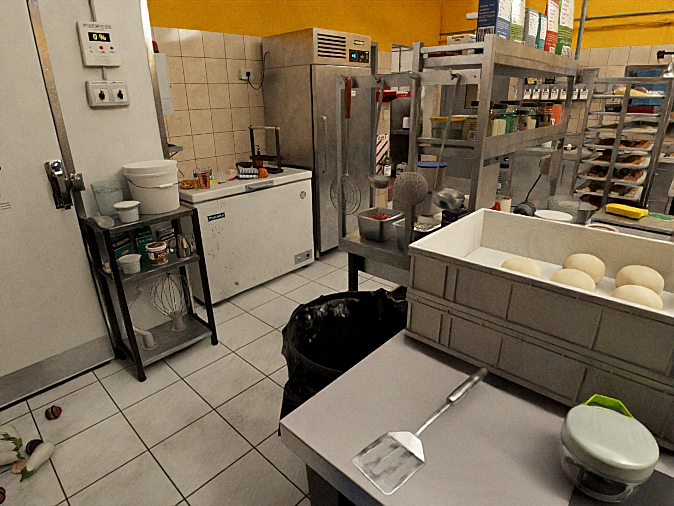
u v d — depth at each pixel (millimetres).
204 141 3226
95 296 2140
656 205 3725
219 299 2865
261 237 3019
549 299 677
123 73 1978
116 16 1887
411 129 1235
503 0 1036
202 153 3239
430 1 5074
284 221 3156
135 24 1960
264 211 2980
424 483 574
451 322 835
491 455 616
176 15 2814
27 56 1666
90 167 1974
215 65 3132
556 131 1658
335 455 626
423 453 618
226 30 3129
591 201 2838
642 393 611
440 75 1133
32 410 1914
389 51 4701
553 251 1002
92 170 1984
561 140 1797
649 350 588
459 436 654
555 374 706
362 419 697
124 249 2125
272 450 1692
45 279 1935
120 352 2289
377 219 1624
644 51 3950
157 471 1593
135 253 2256
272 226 3075
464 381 731
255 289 3161
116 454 1672
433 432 665
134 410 1922
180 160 3113
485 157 1148
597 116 4424
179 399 1995
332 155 3361
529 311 709
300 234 3326
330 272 3441
